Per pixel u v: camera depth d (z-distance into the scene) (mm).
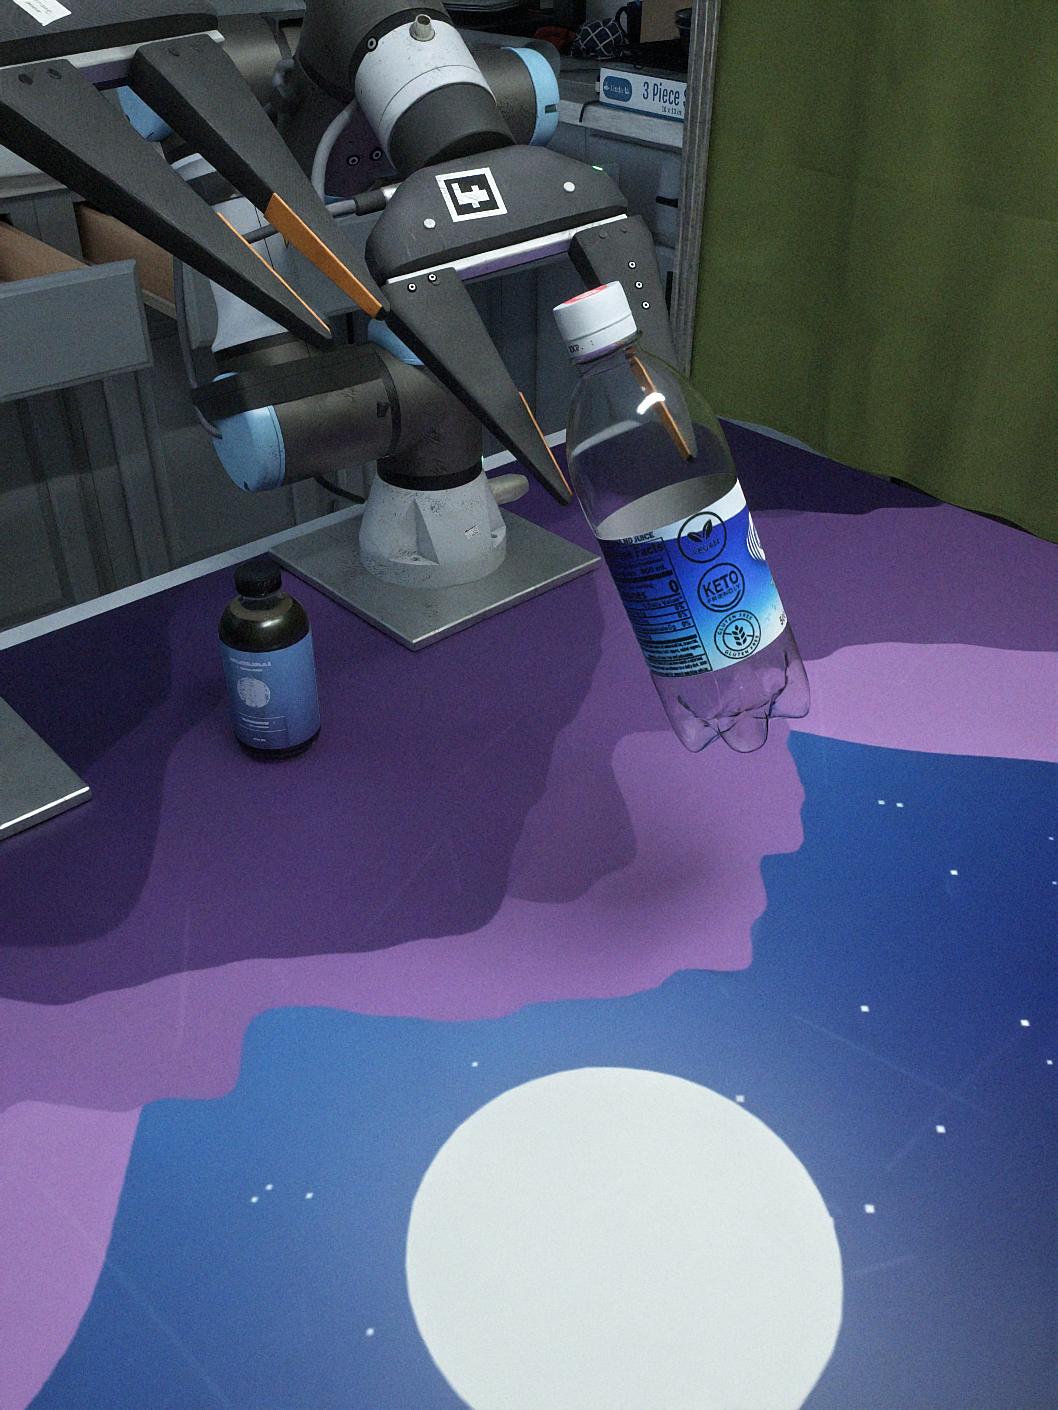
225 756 864
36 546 2098
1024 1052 656
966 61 1032
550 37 2735
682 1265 557
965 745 877
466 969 702
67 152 413
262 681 813
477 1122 619
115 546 2217
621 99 2191
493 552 1050
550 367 2644
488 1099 630
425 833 798
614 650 979
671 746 876
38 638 991
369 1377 516
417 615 1000
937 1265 558
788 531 1148
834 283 1207
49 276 1541
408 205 600
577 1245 565
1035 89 993
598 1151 605
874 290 1169
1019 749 874
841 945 719
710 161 1251
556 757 865
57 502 2086
